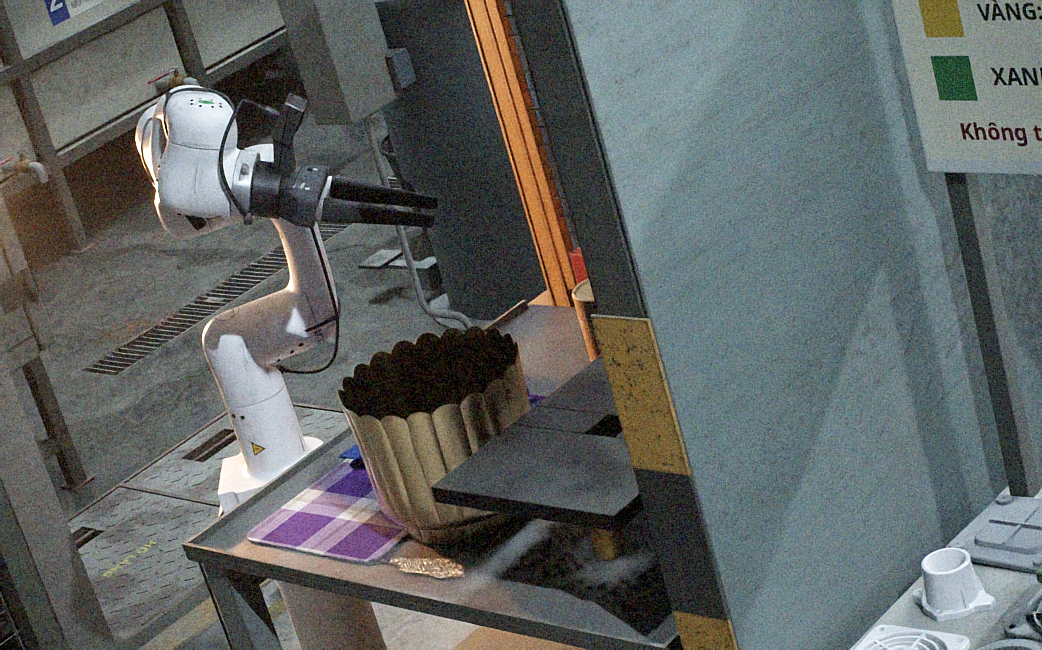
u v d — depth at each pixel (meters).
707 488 1.987
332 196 2.475
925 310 2.226
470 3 2.877
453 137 5.062
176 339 5.788
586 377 2.394
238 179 2.405
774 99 2.022
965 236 2.192
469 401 2.341
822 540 2.122
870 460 2.172
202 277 6.175
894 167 2.170
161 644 4.276
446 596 2.331
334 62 4.877
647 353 1.925
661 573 2.252
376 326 5.484
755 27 1.995
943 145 2.148
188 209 2.419
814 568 2.115
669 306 1.931
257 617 2.620
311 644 2.901
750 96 1.995
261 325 2.755
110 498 4.988
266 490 2.676
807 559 2.106
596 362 2.422
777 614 2.077
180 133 2.399
